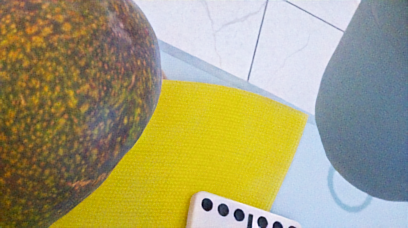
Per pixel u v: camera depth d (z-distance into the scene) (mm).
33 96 271
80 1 281
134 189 362
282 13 1544
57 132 275
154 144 371
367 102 73
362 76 73
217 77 397
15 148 275
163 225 363
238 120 393
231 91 394
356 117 75
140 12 303
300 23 1555
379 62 72
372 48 72
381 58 71
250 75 1477
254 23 1512
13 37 273
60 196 290
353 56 74
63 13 277
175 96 380
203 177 378
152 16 1427
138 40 295
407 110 71
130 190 361
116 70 283
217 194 378
